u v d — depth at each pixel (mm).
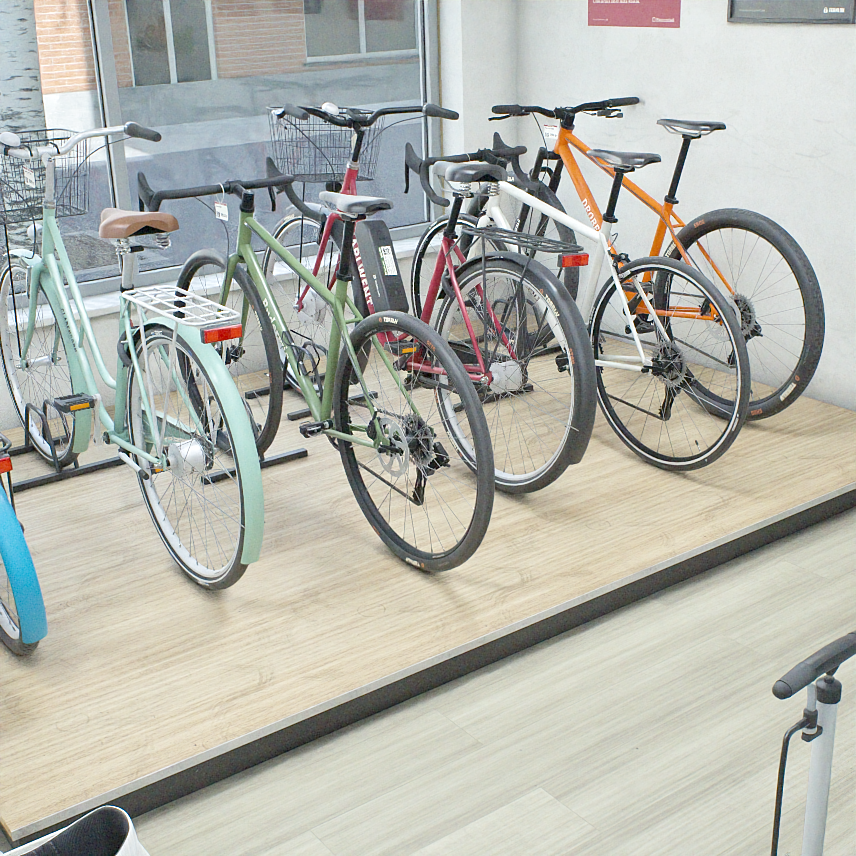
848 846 2368
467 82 5240
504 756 2671
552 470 3534
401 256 5242
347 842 2424
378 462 4017
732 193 4567
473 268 3696
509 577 3236
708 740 2702
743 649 3052
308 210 3867
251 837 2447
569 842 2404
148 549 3461
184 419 4463
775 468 3866
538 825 2454
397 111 4239
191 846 2427
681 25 4578
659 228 4358
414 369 3991
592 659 3031
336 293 3312
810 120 4219
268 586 3230
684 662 3004
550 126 4665
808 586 3346
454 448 3908
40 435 4165
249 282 3742
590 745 2699
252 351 4967
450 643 2930
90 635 3019
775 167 4383
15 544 2665
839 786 2539
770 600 3280
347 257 3250
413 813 2501
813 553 3529
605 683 2928
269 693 2752
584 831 2433
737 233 4592
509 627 3002
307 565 3337
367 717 2826
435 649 2906
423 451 3211
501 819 2475
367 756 2686
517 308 4297
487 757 2670
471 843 2410
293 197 3883
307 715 2692
